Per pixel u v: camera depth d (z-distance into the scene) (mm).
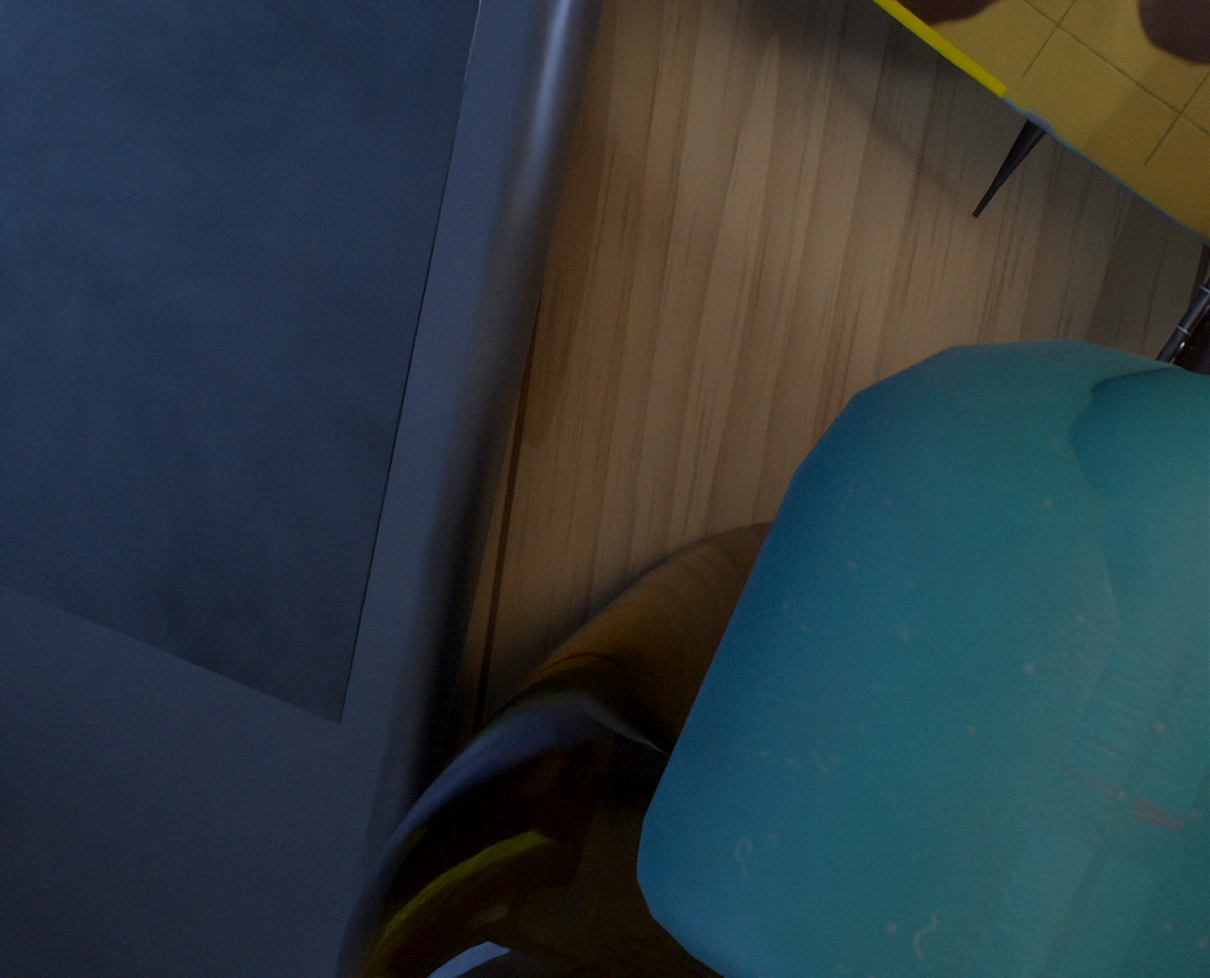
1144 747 99
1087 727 99
